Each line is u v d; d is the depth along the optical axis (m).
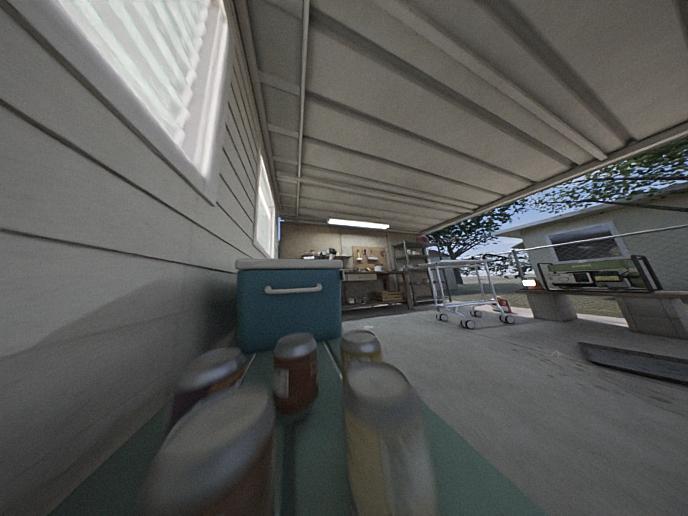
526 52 0.807
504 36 0.751
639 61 0.856
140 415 0.239
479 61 0.788
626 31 0.748
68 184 0.164
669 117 1.172
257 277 0.405
